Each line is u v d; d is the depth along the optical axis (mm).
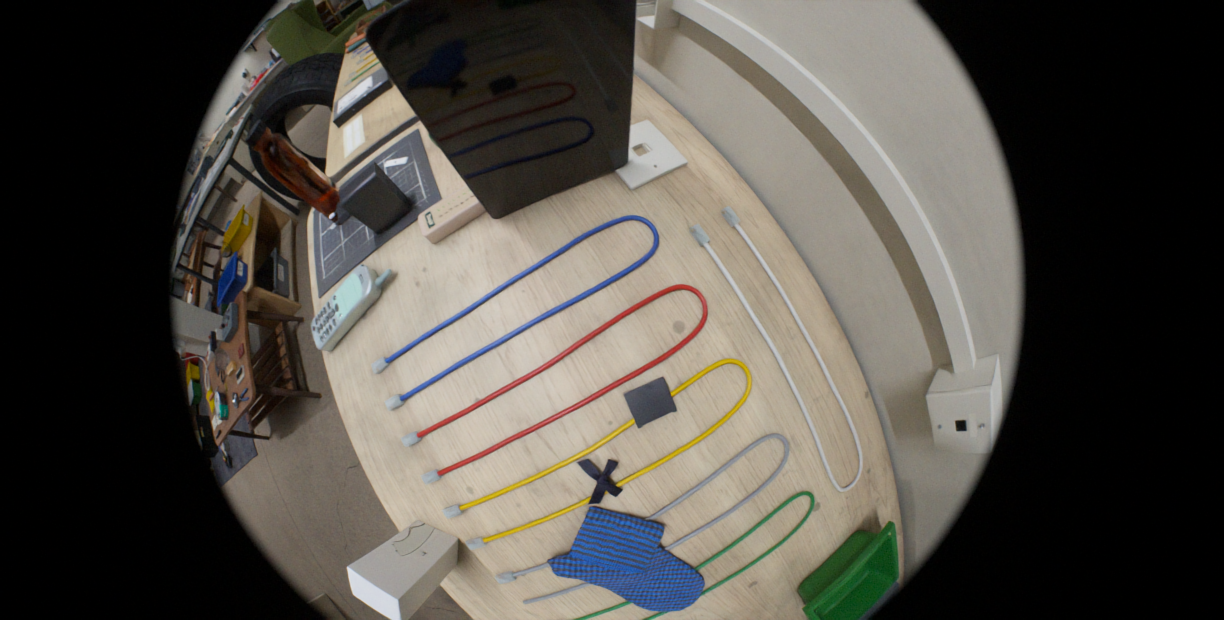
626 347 287
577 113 228
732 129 317
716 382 276
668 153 341
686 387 272
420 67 125
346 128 392
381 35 90
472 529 230
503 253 313
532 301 299
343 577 606
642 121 357
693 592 197
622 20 150
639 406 262
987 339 84
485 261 311
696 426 264
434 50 120
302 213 1208
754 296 300
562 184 319
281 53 585
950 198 102
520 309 297
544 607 198
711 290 302
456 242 317
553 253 307
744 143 313
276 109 503
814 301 297
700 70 295
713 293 301
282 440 829
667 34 292
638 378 278
